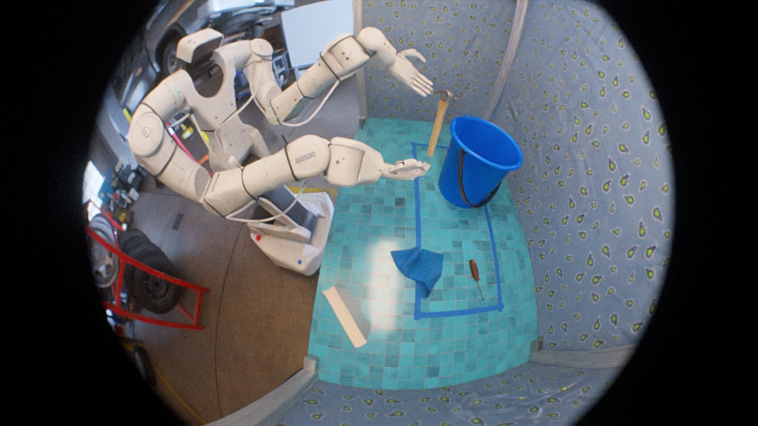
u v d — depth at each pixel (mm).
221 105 301
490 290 443
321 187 1614
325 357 342
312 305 1032
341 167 324
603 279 145
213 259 1135
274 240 916
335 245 539
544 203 444
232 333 796
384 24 505
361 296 452
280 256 864
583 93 194
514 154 454
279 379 661
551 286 342
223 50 217
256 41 305
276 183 326
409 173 429
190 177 233
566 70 224
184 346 513
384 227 577
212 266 1094
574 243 286
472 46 525
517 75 497
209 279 1018
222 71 259
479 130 550
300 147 292
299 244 911
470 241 543
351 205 625
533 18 232
